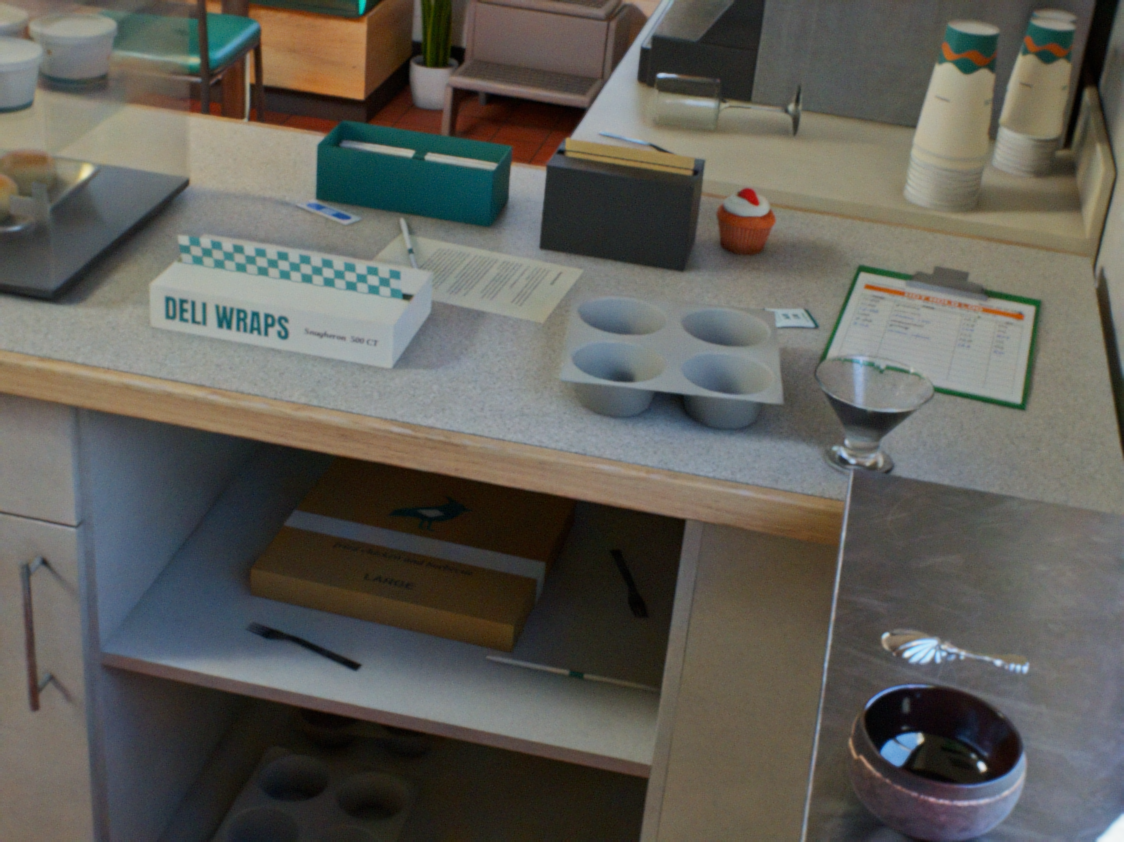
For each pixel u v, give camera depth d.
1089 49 2.865
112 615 2.000
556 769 2.490
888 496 1.582
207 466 2.232
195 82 4.109
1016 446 1.799
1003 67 2.649
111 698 2.041
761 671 1.805
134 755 2.149
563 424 1.756
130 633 2.016
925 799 1.121
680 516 1.695
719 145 2.562
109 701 2.036
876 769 1.140
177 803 2.344
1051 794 1.225
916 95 2.696
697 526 1.743
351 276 1.859
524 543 2.188
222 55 4.157
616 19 5.092
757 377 1.813
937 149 2.366
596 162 2.125
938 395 1.889
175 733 2.287
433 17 5.264
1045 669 1.361
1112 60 2.558
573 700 1.978
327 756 2.470
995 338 2.024
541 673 2.018
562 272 2.095
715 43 2.726
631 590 2.175
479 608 2.053
